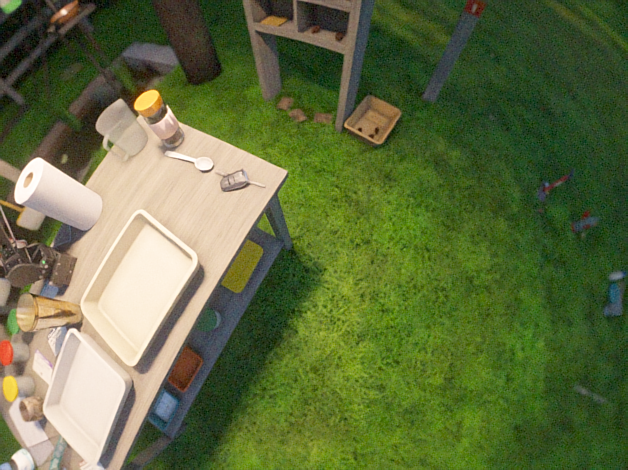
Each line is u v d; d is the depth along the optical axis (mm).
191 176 617
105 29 2119
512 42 2071
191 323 514
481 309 1239
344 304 1250
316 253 1313
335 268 1283
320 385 1119
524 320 1197
